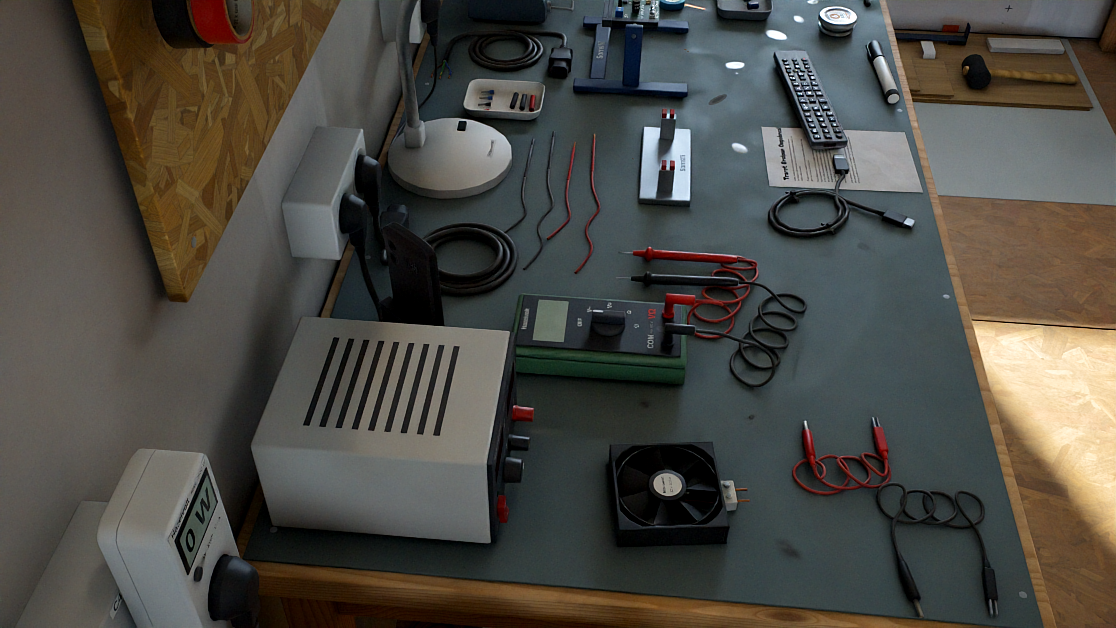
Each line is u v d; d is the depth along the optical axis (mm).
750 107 1408
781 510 939
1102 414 2096
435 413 868
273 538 914
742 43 1528
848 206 1255
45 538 618
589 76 1461
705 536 904
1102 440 2048
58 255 609
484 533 891
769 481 962
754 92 1434
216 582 632
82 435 651
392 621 1651
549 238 1206
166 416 769
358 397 880
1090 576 1831
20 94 562
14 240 565
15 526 586
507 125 1373
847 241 1208
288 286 1024
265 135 871
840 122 1383
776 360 1072
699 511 919
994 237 2488
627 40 1377
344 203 1011
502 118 1381
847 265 1178
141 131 654
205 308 826
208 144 757
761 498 948
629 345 1034
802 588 882
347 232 1023
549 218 1235
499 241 1195
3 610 581
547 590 882
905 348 1085
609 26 1398
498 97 1416
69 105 610
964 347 1087
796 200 1254
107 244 665
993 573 886
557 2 1613
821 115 1361
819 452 986
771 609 871
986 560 897
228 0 663
